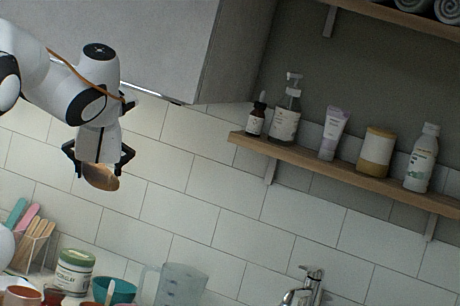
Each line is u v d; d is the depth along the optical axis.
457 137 3.040
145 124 3.333
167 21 2.948
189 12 2.926
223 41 2.976
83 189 3.412
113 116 2.917
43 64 2.590
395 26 3.081
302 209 3.185
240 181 3.243
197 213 3.292
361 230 3.131
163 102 3.310
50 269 3.462
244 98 3.187
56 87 2.794
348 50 3.128
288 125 3.097
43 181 3.456
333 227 3.157
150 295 3.355
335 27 3.137
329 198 3.157
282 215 3.205
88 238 3.415
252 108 3.219
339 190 3.146
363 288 3.137
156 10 2.957
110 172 3.045
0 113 2.432
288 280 3.209
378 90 3.106
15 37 2.503
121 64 2.998
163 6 2.949
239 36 3.047
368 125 3.120
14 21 3.099
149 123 3.328
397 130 3.094
